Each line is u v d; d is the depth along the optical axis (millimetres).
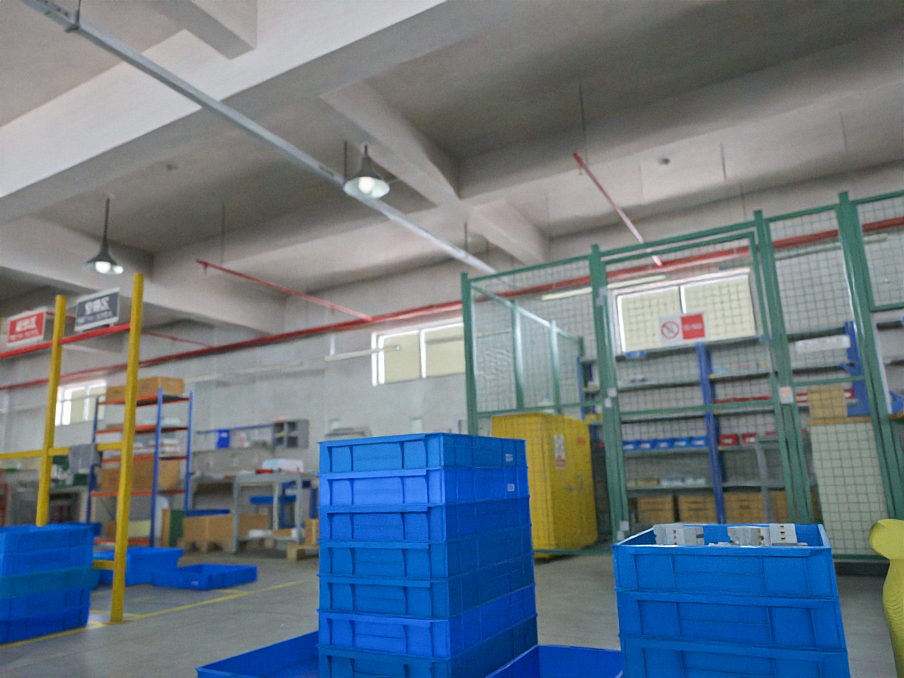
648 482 6786
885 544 1229
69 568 3090
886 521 1245
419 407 8770
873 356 3749
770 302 4064
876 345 3796
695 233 4366
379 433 9018
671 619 1337
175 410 11169
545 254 8060
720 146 5605
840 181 6728
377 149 5105
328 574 1793
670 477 6688
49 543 3050
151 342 11798
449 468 1706
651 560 1374
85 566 3158
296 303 10201
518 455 2123
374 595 1718
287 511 9586
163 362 11539
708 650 1275
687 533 1497
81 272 7389
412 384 8887
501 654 1831
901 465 3607
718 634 1292
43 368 13374
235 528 6423
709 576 1317
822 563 1231
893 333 6280
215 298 9057
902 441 3684
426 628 1625
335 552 1803
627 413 4358
